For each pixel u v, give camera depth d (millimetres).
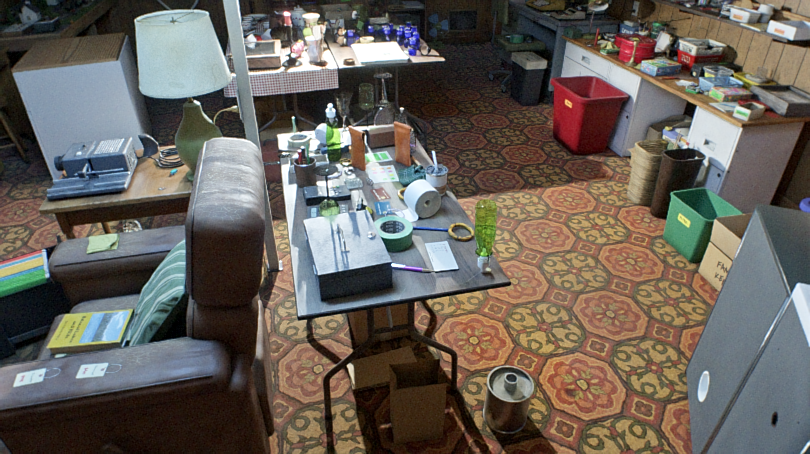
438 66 5786
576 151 3864
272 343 2275
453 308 2472
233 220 1280
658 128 3768
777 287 1398
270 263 2680
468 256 1572
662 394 2048
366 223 1553
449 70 5662
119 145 2000
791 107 2796
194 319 1416
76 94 3288
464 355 2224
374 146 2193
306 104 4759
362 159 2008
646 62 3471
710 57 3462
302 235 1661
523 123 4404
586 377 2123
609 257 2817
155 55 1662
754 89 3032
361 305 1386
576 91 4045
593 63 4053
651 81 3381
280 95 4537
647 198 3246
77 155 1926
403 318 2256
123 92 3388
